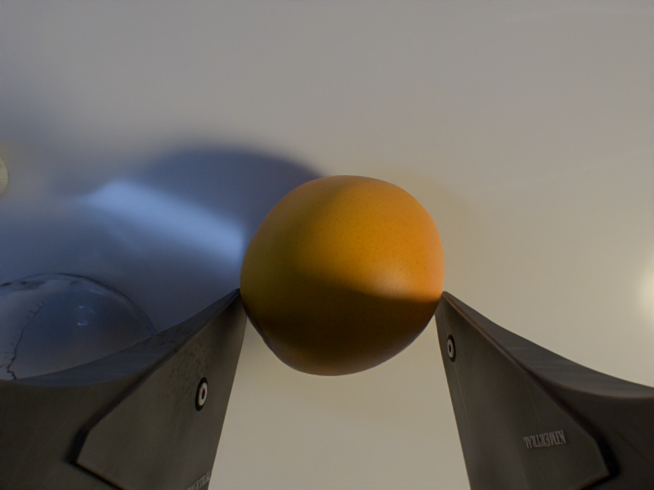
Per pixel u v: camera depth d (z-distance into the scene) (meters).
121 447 0.073
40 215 0.175
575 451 0.068
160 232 0.177
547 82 0.171
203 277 0.180
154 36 0.166
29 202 0.174
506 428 0.094
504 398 0.094
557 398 0.074
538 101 0.172
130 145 0.172
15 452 0.051
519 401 0.087
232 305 0.135
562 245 0.181
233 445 0.191
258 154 0.173
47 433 0.056
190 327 0.108
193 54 0.167
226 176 0.174
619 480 0.059
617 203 0.178
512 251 0.181
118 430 0.072
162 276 0.180
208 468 0.120
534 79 0.170
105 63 0.167
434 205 0.177
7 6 0.163
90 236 0.177
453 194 0.177
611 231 0.180
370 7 0.165
